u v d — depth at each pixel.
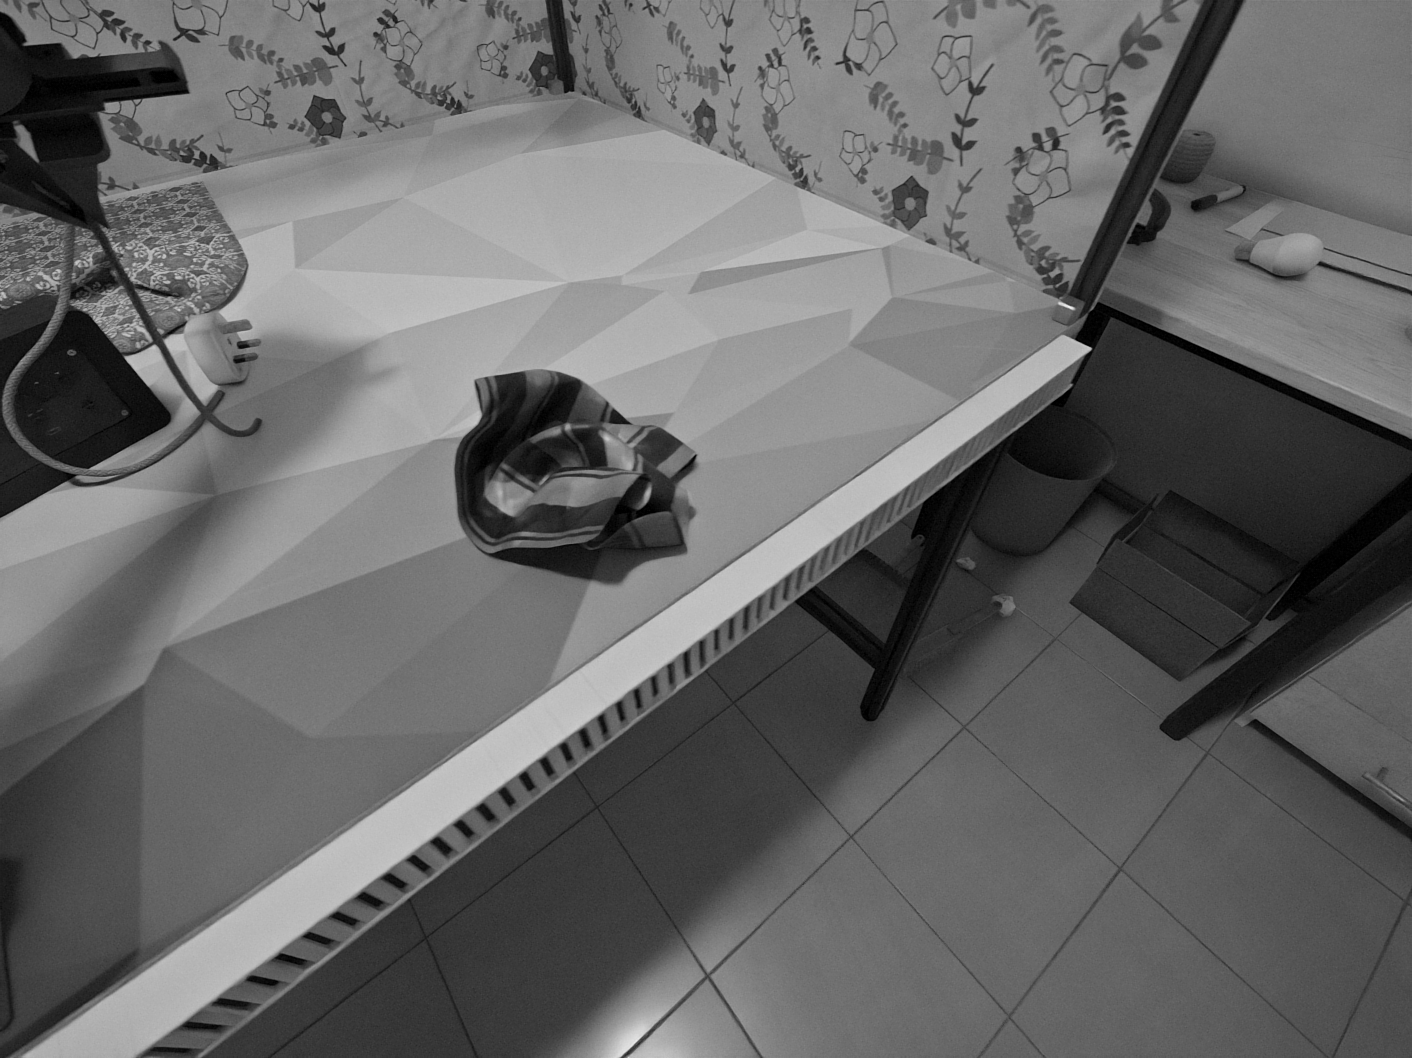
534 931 1.055
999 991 1.003
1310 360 0.814
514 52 0.989
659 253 0.692
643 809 1.182
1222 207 1.114
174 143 0.800
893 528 1.632
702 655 0.409
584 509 0.390
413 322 0.602
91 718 0.345
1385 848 1.139
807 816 1.174
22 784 0.322
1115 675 1.362
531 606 0.392
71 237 0.409
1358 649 1.036
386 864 0.301
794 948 1.040
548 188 0.805
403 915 1.070
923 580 0.946
